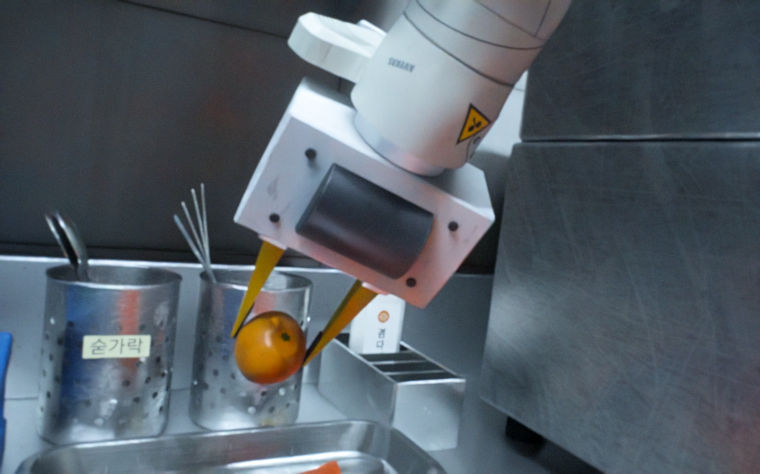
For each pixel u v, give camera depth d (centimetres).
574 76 57.4
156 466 48.5
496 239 88.0
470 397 76.7
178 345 67.0
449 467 56.7
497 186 86.8
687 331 45.6
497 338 64.8
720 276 43.6
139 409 53.7
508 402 62.6
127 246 65.4
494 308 65.5
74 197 62.5
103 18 61.6
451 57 29.4
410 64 30.1
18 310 59.5
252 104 69.5
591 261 54.2
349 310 41.2
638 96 50.9
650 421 47.9
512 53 29.5
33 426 55.1
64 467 45.4
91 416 51.7
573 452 54.7
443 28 29.1
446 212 34.3
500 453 61.1
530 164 62.0
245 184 70.4
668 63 48.5
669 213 47.6
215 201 69.1
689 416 45.1
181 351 67.2
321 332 43.3
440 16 29.0
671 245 47.3
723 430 42.7
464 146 32.3
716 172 44.4
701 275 44.9
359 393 63.1
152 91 64.6
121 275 61.3
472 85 30.0
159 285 53.3
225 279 65.8
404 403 57.5
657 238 48.4
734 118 43.5
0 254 59.2
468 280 83.8
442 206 34.1
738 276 42.5
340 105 35.4
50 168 61.2
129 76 63.4
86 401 61.2
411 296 37.5
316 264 75.7
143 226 65.9
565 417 55.7
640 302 49.4
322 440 55.2
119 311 51.4
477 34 28.7
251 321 42.6
